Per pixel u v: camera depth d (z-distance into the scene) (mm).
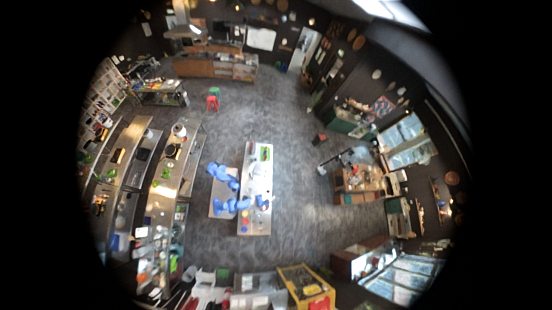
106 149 1725
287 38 4153
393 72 2126
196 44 3648
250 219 1760
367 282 1468
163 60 3855
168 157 1657
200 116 3133
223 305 1050
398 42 916
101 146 1203
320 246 2544
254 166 2160
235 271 1792
